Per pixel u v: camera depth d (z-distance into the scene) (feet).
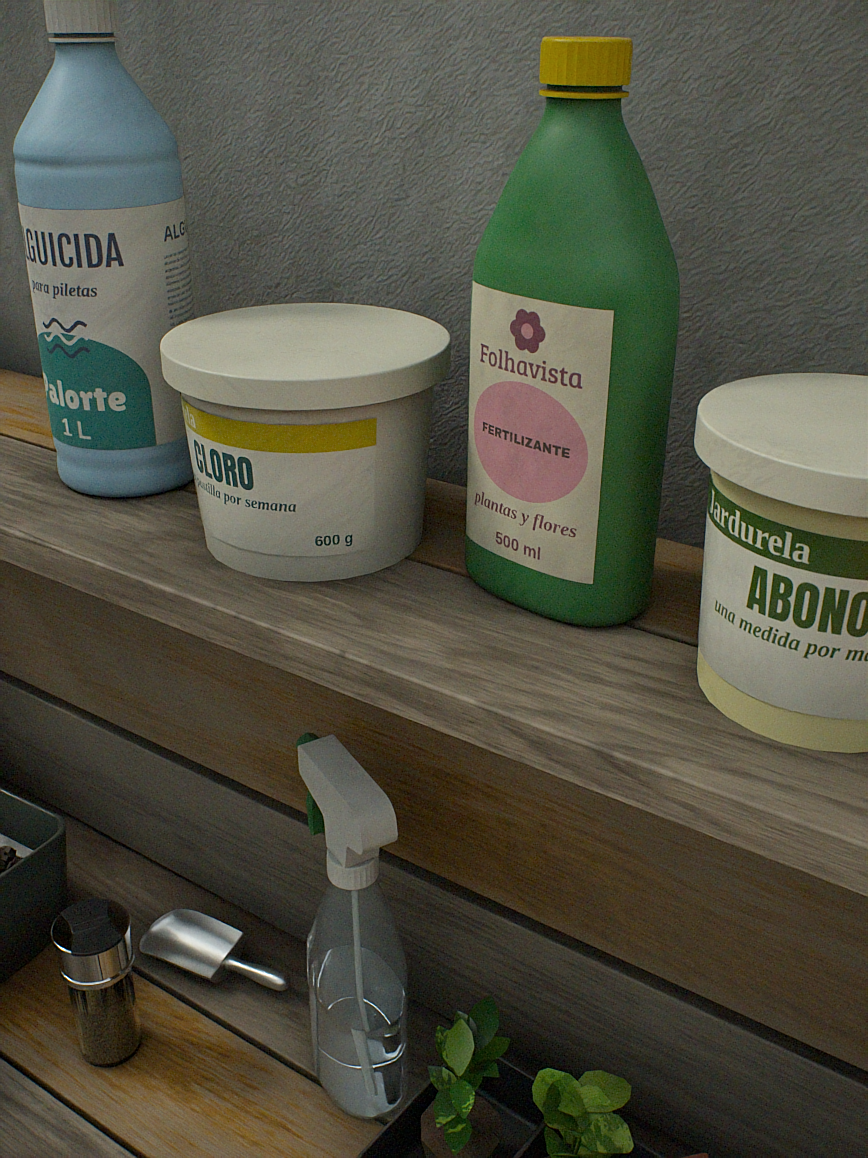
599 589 1.605
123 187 1.823
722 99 1.639
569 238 1.424
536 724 1.432
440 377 1.726
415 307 2.083
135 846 3.191
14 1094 2.503
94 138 1.787
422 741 2.365
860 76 1.526
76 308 1.895
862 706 1.339
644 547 1.606
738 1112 2.255
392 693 1.553
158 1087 2.525
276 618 1.667
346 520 1.730
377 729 2.429
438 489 2.109
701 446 1.345
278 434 1.645
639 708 1.461
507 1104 2.466
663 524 1.962
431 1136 2.246
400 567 1.819
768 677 1.366
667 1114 2.374
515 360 1.537
